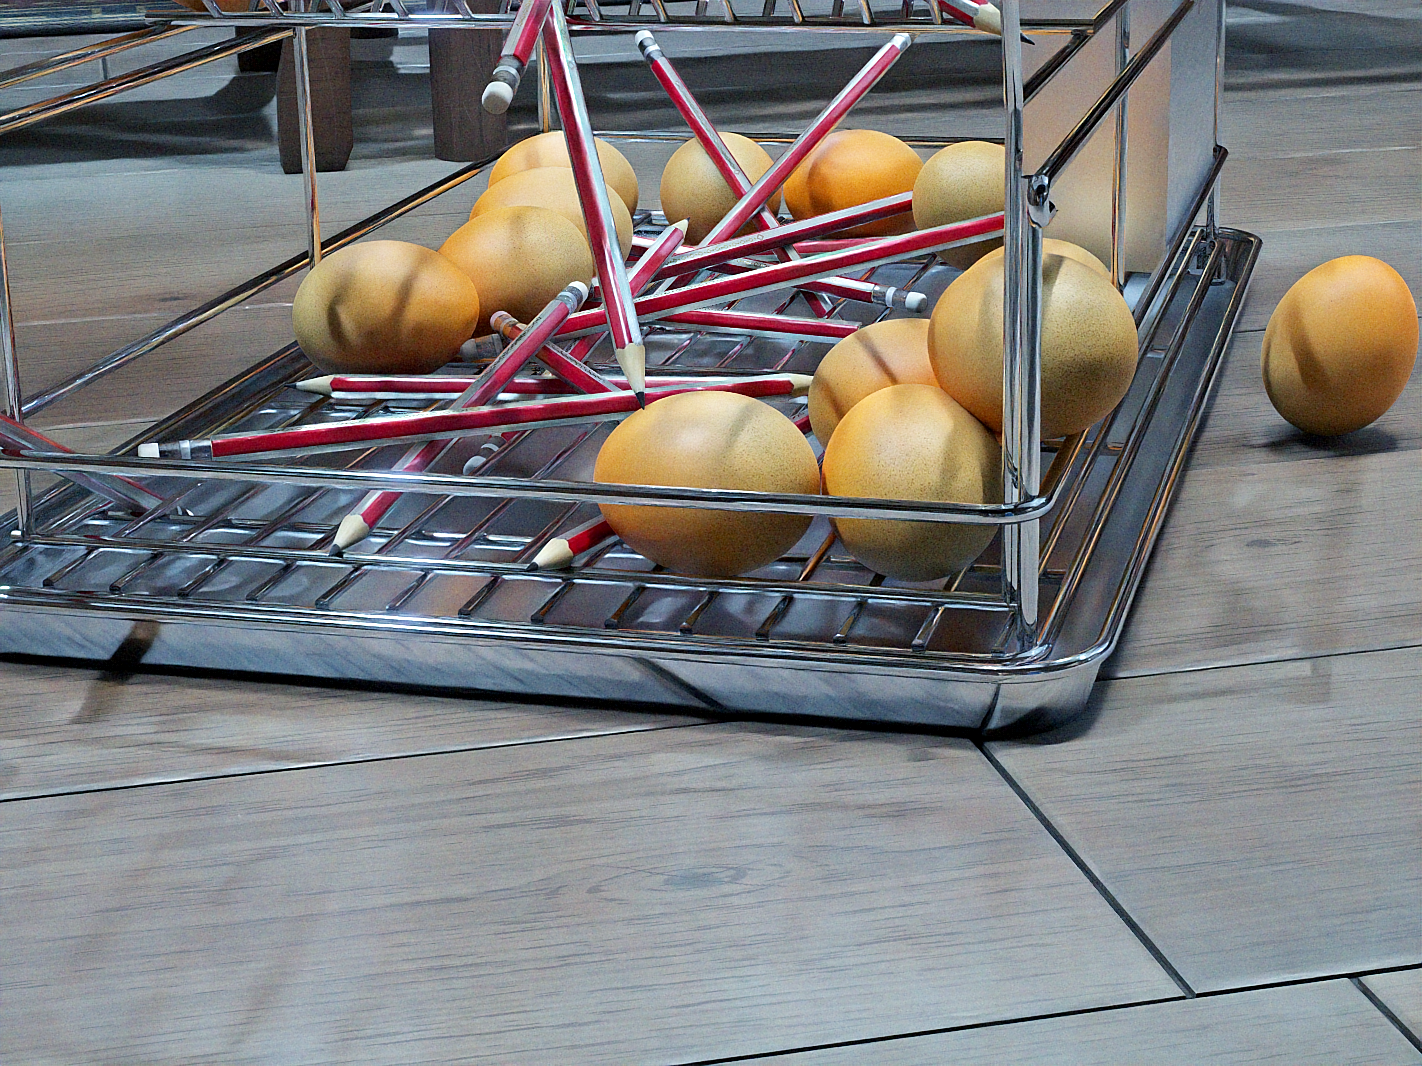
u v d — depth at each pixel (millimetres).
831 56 1613
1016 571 618
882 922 520
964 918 521
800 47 1652
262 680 652
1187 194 905
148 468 643
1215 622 673
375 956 512
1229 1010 483
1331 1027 476
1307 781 579
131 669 661
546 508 773
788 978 500
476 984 500
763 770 592
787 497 603
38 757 609
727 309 915
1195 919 518
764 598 695
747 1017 486
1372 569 708
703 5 701
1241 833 554
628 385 786
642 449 638
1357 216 1136
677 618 683
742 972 502
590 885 539
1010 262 596
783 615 629
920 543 630
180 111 1477
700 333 884
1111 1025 479
